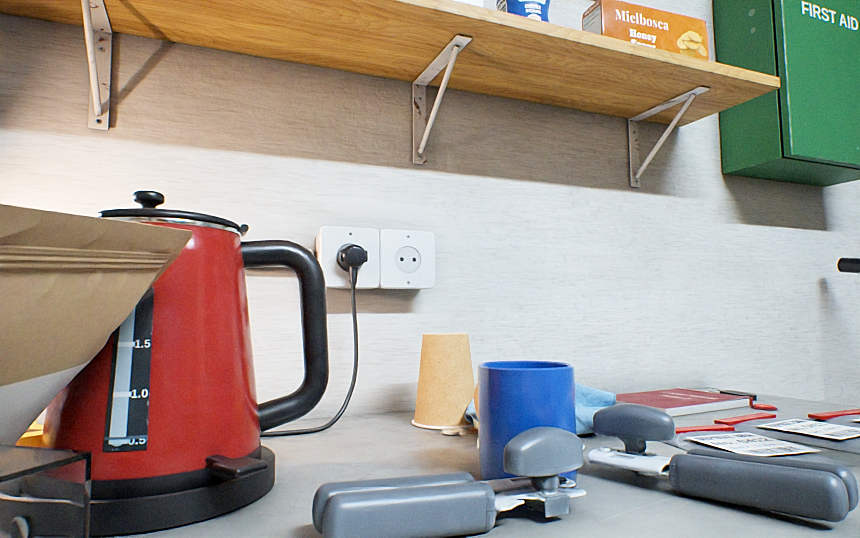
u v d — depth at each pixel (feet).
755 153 3.408
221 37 2.326
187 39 2.340
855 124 3.464
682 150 3.509
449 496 1.100
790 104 3.230
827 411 2.520
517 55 2.511
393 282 2.520
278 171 2.504
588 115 3.234
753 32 3.440
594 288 3.147
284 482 1.508
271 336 2.433
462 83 2.807
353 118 2.665
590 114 3.240
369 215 2.657
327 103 2.621
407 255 2.562
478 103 2.947
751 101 3.441
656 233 3.365
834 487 1.121
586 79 2.773
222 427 1.314
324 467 1.655
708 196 3.566
